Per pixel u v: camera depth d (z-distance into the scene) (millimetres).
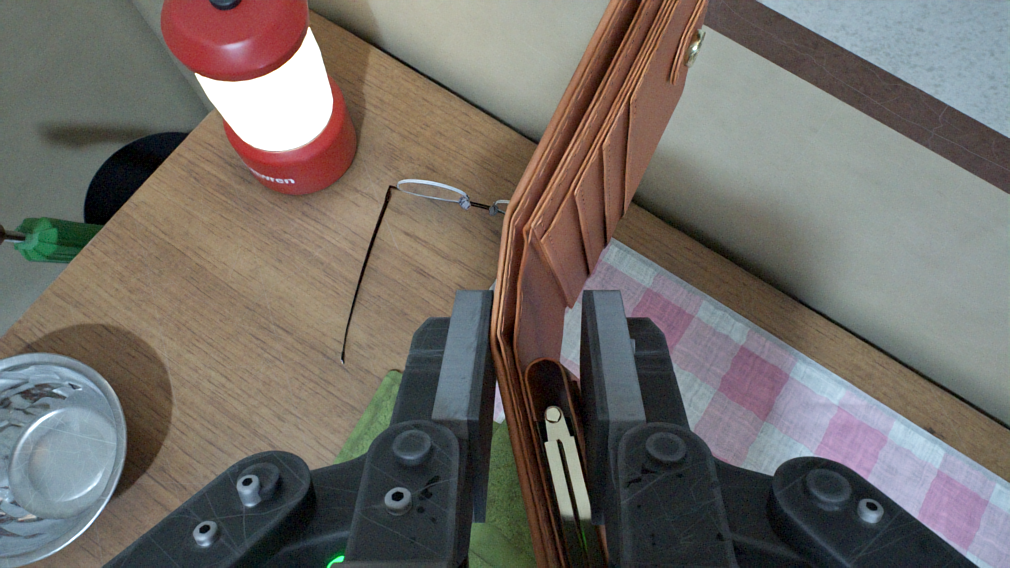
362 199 507
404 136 524
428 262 493
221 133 519
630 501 79
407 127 527
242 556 75
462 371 102
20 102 806
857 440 464
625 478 82
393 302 483
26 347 463
